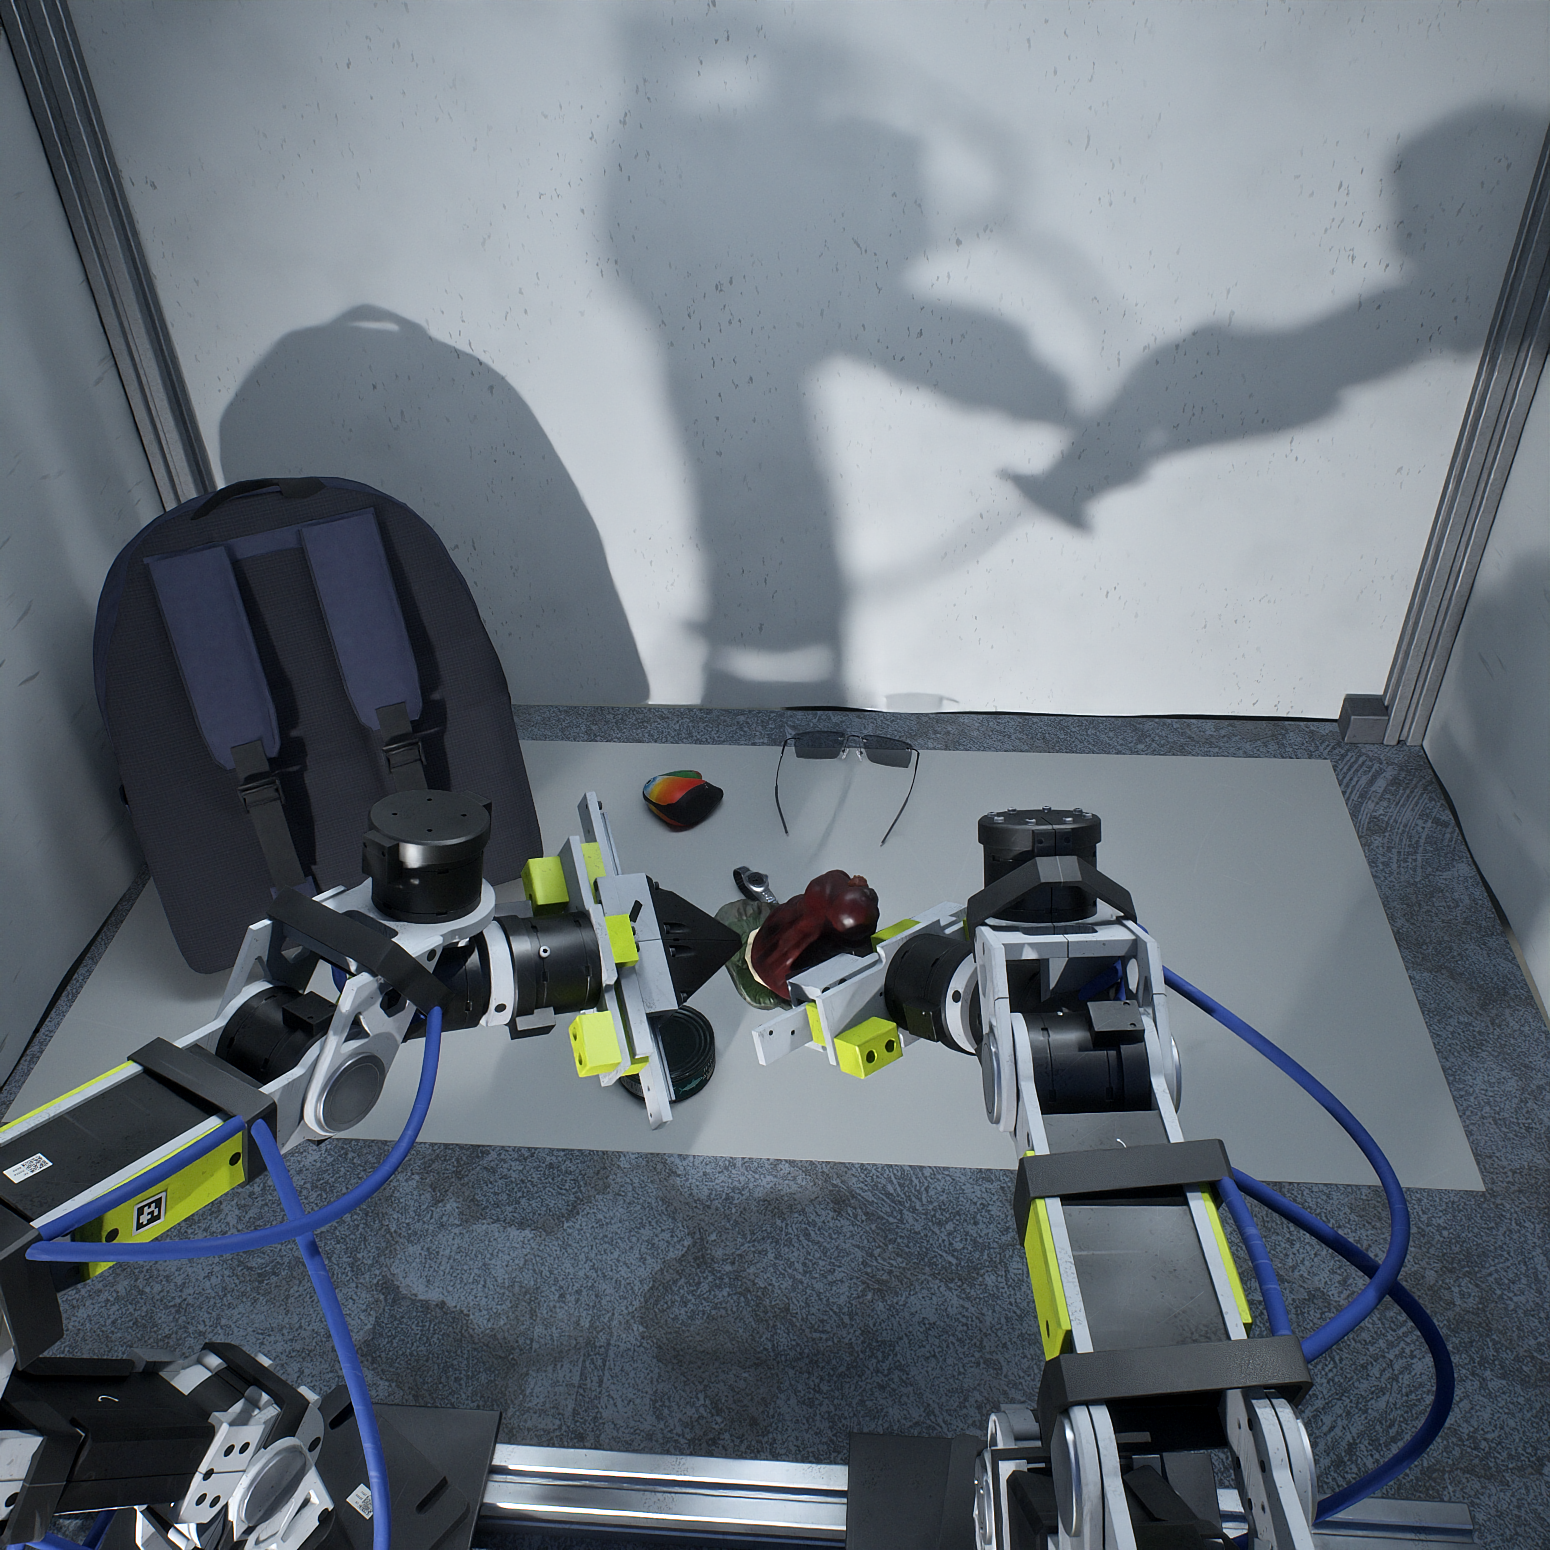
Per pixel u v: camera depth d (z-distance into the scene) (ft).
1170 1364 1.647
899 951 2.610
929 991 2.495
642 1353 3.296
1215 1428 1.752
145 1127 2.065
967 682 5.132
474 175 4.128
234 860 4.021
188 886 3.994
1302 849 4.576
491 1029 4.078
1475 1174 3.606
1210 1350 1.654
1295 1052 3.930
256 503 3.779
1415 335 4.231
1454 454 4.409
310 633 3.916
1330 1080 3.851
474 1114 3.844
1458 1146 3.674
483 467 4.718
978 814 4.756
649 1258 3.489
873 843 4.657
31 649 4.042
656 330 4.391
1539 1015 4.010
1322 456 4.496
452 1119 3.833
